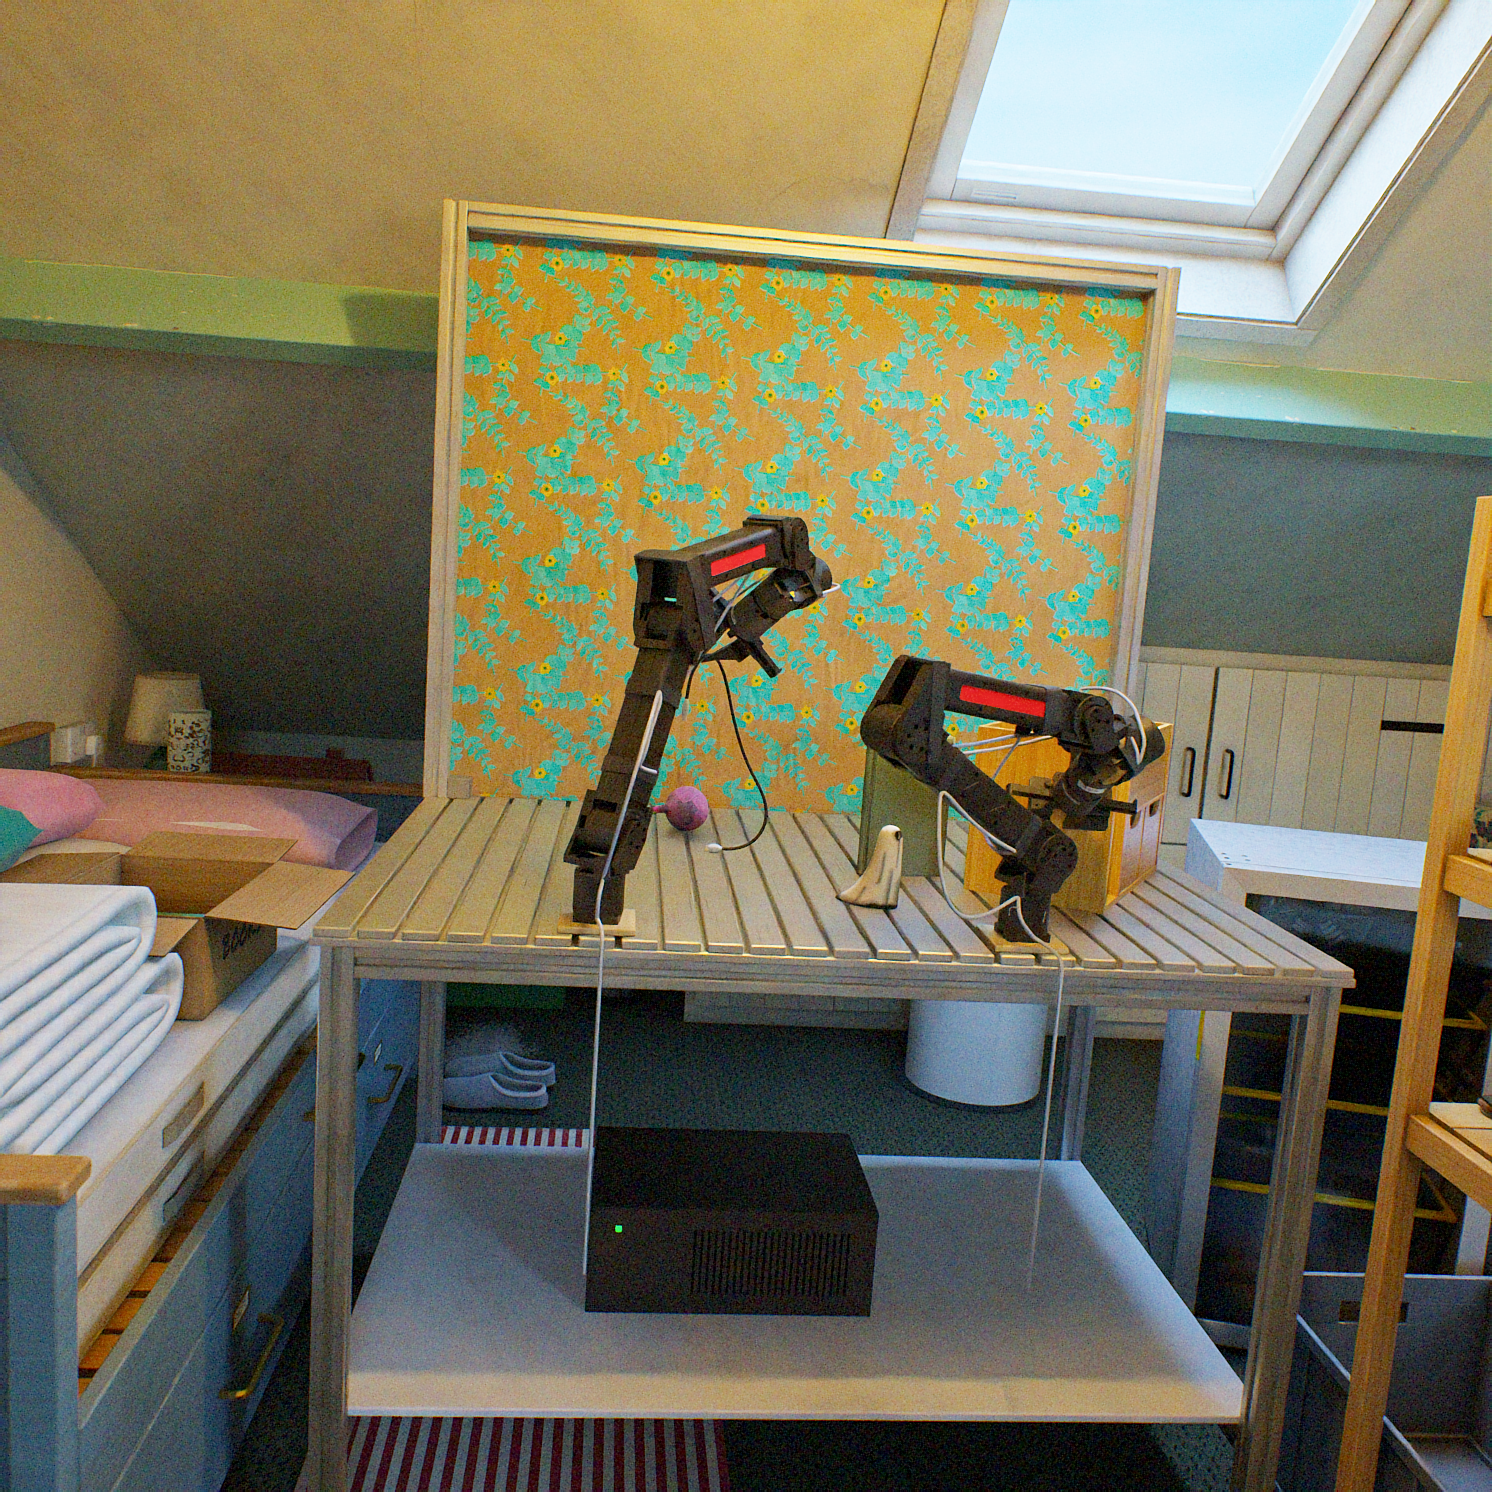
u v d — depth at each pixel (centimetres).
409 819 208.1
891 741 145.8
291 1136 198.6
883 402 227.2
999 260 222.4
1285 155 237.5
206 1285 160.1
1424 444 260.9
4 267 238.8
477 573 225.8
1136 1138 313.3
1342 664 370.9
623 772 154.9
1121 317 228.5
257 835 260.6
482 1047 341.8
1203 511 307.2
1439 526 311.3
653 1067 336.5
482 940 150.0
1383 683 370.5
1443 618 350.5
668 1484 185.1
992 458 230.2
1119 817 183.9
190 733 322.1
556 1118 302.4
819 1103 321.1
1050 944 158.4
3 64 203.1
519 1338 178.7
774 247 218.2
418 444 288.6
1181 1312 196.4
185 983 185.9
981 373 227.9
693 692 231.9
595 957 151.5
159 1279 148.7
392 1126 292.6
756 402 225.5
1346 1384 174.5
